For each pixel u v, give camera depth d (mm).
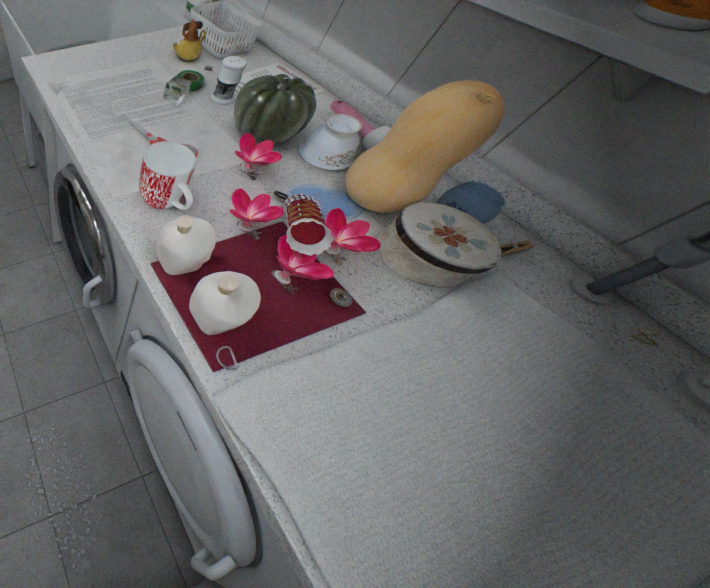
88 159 730
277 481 402
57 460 1174
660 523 374
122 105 836
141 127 775
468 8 601
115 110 826
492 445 419
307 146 703
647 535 369
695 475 397
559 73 531
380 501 391
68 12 1458
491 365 471
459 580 353
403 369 470
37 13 1423
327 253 583
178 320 522
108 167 714
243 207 601
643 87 468
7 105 2355
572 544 367
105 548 1045
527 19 434
